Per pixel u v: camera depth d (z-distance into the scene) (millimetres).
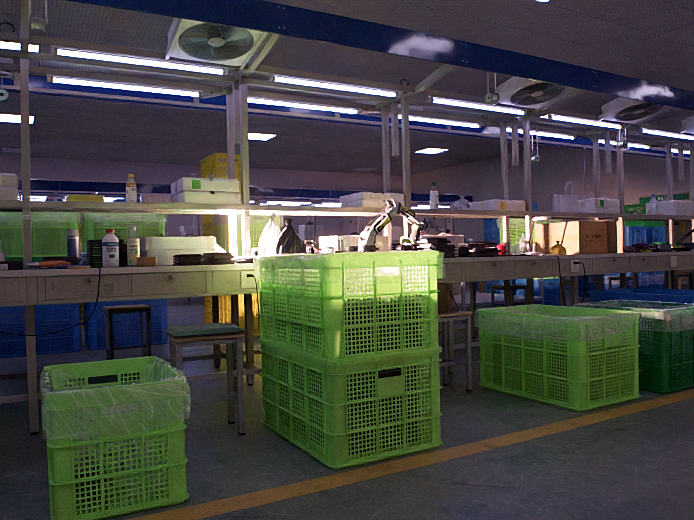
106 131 10579
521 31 6257
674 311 3098
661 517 1656
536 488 1905
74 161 13269
